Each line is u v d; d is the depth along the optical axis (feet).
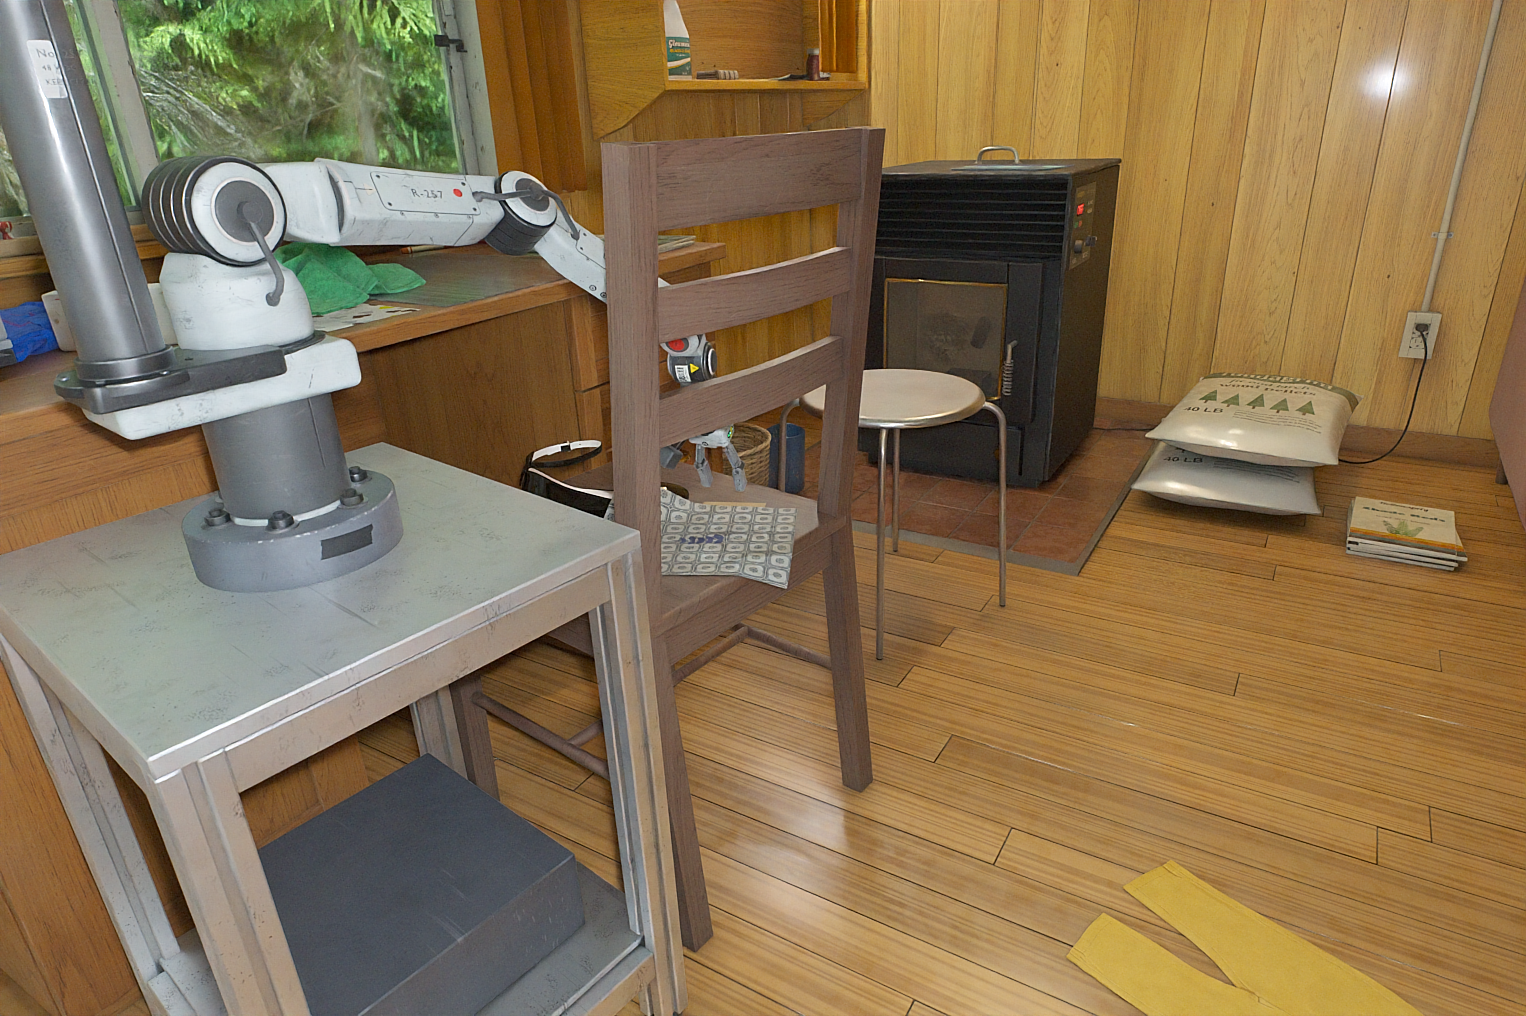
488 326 5.288
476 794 3.542
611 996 3.150
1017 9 9.019
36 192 1.939
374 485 2.759
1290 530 7.280
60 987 3.298
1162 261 9.141
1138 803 4.536
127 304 2.070
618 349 2.892
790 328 10.994
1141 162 8.929
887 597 6.541
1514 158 7.519
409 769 3.696
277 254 4.398
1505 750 4.790
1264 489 7.277
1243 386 8.045
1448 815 4.381
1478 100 7.463
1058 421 8.041
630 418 2.965
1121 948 3.749
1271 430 7.167
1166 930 3.838
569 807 4.669
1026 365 7.683
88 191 1.970
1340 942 3.751
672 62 7.528
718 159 2.881
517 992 3.112
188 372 2.161
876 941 3.843
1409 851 4.184
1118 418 9.865
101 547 2.787
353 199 2.553
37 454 2.962
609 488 4.599
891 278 8.021
